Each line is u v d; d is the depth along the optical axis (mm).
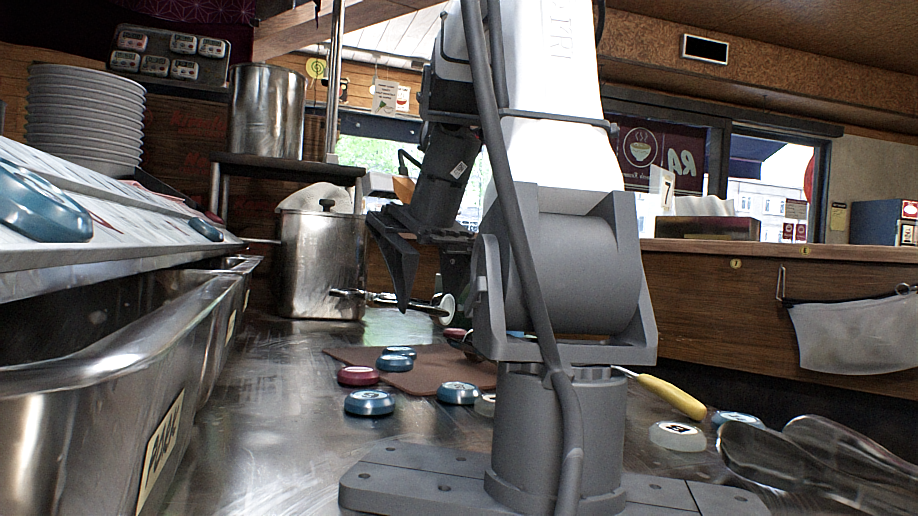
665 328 1528
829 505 304
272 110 1210
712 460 364
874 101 3927
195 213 873
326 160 1216
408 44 4089
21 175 168
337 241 915
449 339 620
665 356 1525
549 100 294
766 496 311
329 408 422
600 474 250
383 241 661
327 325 859
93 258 179
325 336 754
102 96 1071
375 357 615
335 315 918
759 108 4069
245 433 356
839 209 4319
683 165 4146
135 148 1136
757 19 3310
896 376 1207
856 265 1259
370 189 699
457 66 555
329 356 620
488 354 255
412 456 306
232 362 557
